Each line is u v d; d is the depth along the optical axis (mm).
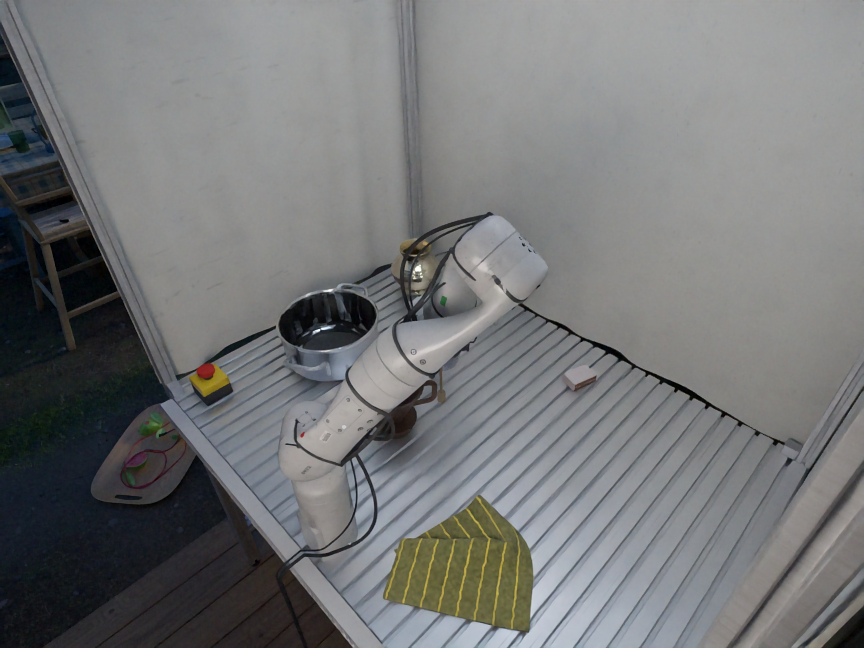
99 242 1101
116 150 1081
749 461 1168
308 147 1388
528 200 1423
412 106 1533
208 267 1348
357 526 1068
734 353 1198
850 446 199
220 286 1394
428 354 718
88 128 1035
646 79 1068
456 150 1512
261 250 1421
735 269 1122
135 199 1145
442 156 1570
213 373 1308
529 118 1305
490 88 1346
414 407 1306
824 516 220
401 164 1633
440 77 1441
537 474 1152
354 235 1633
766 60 921
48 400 2513
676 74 1032
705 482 1129
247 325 1504
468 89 1391
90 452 2278
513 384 1359
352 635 914
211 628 1726
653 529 1050
